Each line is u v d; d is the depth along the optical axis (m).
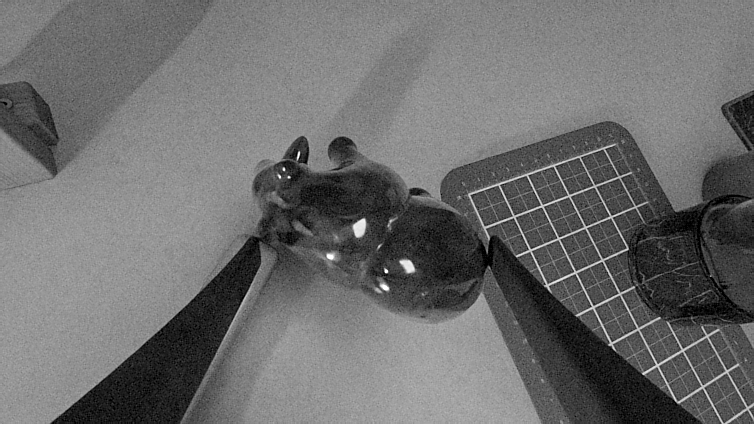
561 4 0.385
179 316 0.109
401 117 0.310
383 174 0.152
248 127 0.279
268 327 0.247
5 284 0.222
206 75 0.282
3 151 0.204
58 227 0.236
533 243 0.304
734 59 0.421
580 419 0.092
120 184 0.250
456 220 0.153
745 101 0.402
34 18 0.266
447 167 0.307
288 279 0.257
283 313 0.251
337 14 0.322
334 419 0.241
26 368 0.214
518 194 0.313
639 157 0.352
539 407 0.270
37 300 0.224
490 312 0.283
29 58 0.258
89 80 0.263
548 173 0.325
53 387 0.215
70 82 0.260
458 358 0.268
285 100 0.291
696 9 0.429
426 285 0.137
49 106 0.253
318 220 0.135
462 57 0.340
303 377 0.243
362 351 0.255
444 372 0.264
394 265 0.135
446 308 0.146
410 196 0.159
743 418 0.303
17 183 0.232
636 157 0.351
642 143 0.360
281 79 0.295
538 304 0.117
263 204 0.145
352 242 0.134
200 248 0.250
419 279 0.136
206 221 0.255
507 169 0.317
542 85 0.352
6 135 0.196
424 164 0.303
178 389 0.096
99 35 0.273
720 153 0.379
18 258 0.227
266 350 0.243
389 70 0.319
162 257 0.244
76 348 0.222
